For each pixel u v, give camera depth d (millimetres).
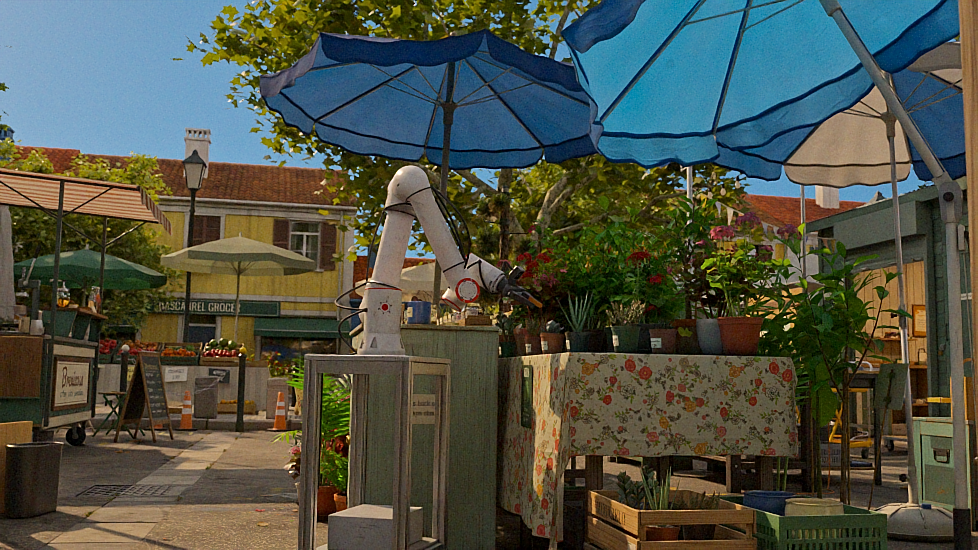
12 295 9767
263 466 6891
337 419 4521
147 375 9111
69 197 7909
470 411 3427
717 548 2261
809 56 3542
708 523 2264
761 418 2862
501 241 6032
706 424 2801
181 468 6638
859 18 3470
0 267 9667
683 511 2256
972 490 4329
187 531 3996
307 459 2810
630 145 3375
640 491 2445
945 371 9807
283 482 5893
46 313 7544
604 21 2578
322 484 4433
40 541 3680
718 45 3339
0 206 9816
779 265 3008
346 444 4638
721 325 3000
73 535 3848
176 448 8364
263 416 12393
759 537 2407
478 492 3401
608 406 2773
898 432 11679
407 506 2731
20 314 7184
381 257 3135
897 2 3398
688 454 2779
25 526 4024
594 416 2766
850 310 3133
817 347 3082
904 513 4096
